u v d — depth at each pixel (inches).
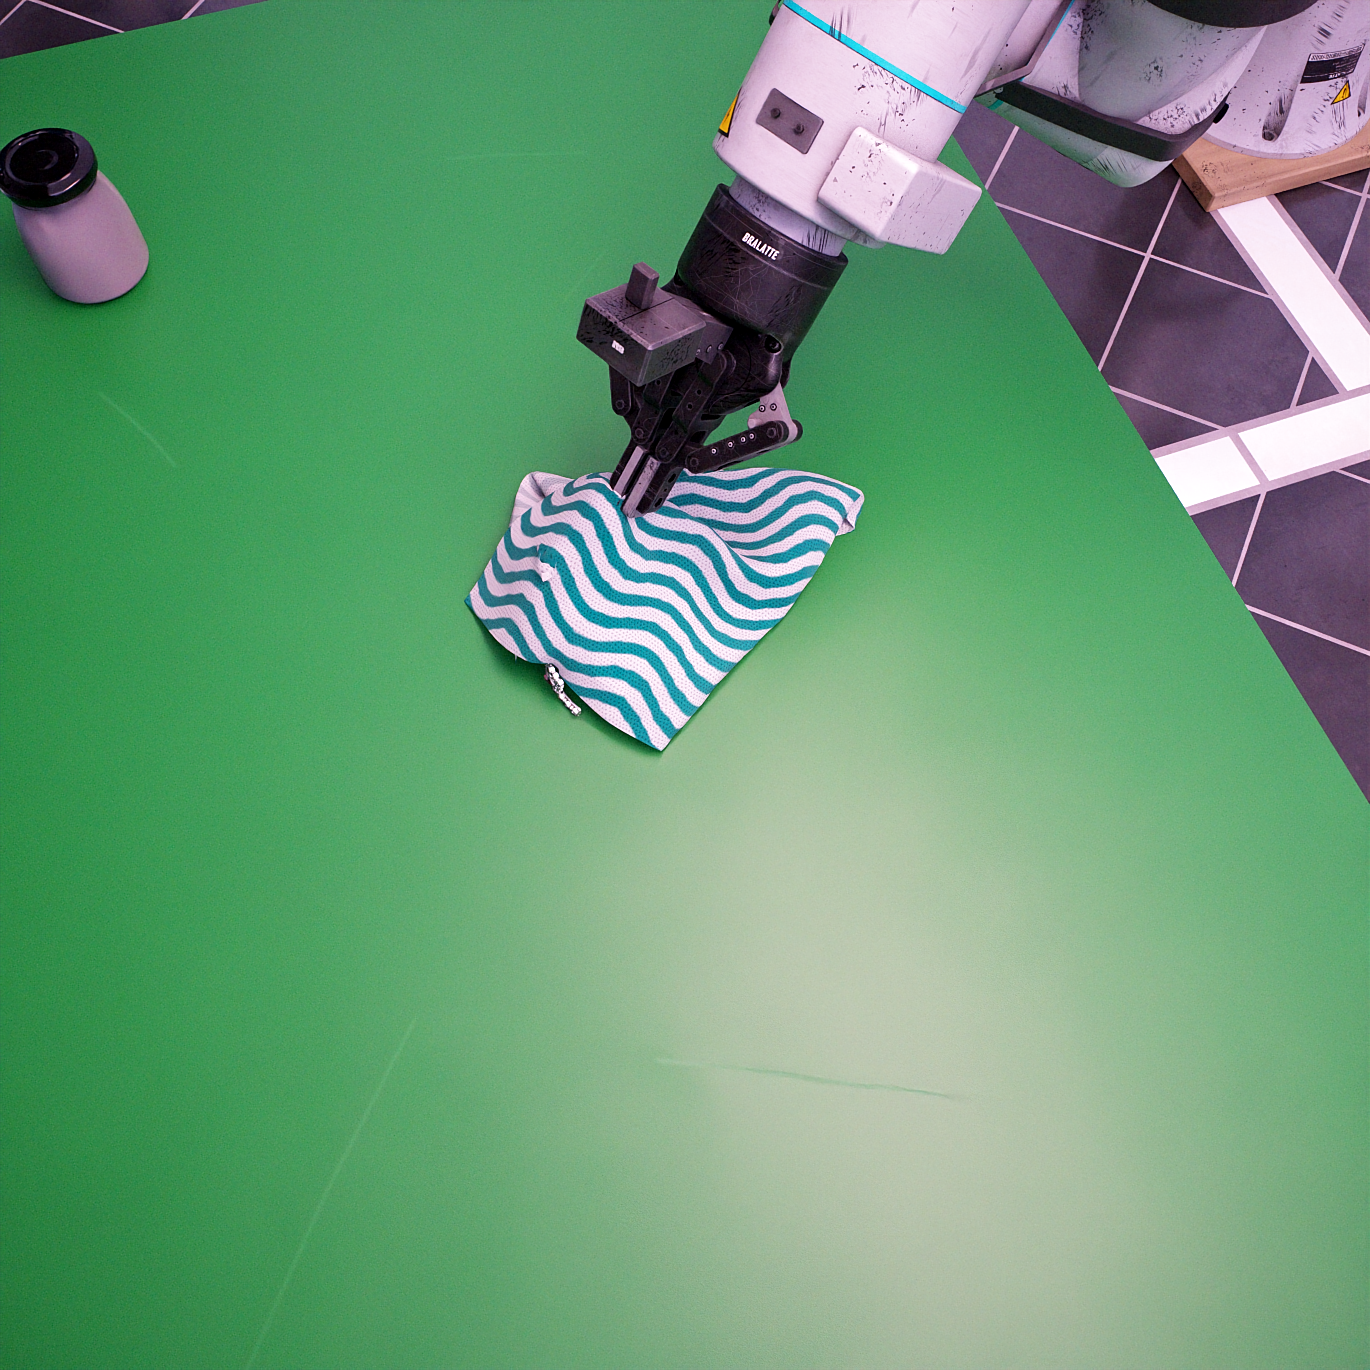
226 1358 23.93
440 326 34.51
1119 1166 25.50
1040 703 29.84
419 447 32.81
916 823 28.55
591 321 23.75
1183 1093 26.11
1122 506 32.20
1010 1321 24.30
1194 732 29.55
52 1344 24.01
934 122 23.47
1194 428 33.31
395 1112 25.83
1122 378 33.99
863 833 28.44
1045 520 32.00
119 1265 24.59
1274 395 33.78
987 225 36.22
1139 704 29.85
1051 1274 24.65
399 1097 25.96
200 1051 26.32
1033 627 30.70
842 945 27.36
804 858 28.19
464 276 35.26
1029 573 31.34
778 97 23.36
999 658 30.34
